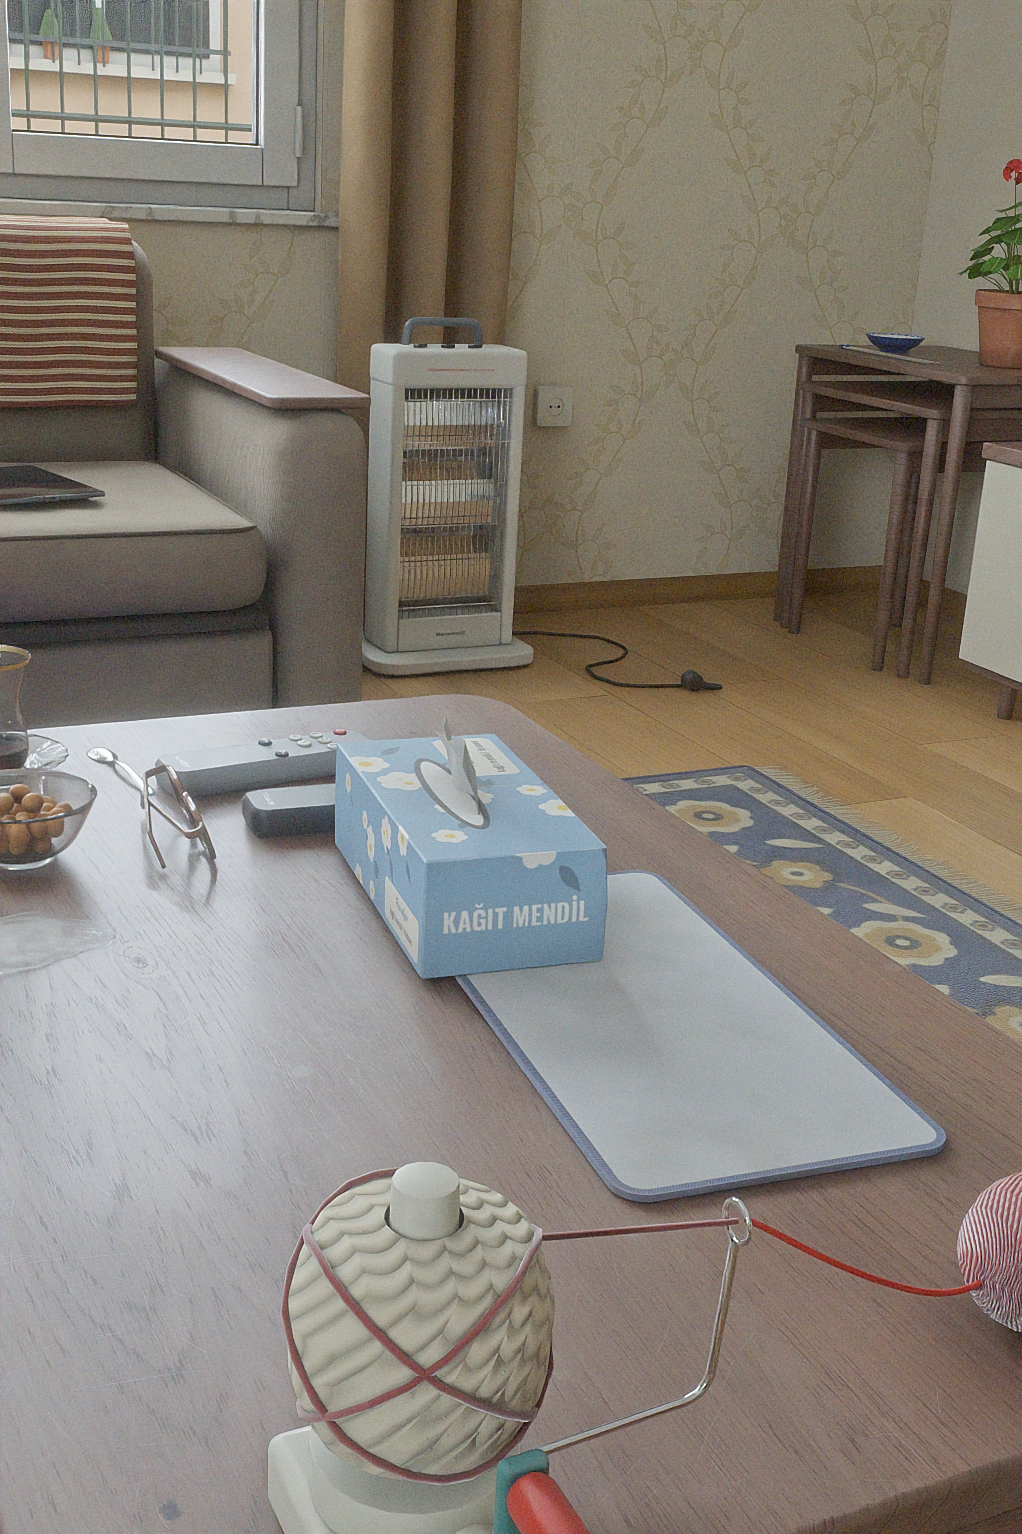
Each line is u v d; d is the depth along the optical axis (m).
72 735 1.409
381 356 3.123
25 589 2.298
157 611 2.408
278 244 3.280
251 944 1.049
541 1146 0.847
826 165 3.737
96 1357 0.681
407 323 3.160
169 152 3.150
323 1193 0.798
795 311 3.821
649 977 1.023
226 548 2.406
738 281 3.735
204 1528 0.599
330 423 2.437
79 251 2.778
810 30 3.618
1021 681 3.037
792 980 1.040
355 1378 0.524
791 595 3.731
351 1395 0.527
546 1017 0.967
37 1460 0.626
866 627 3.800
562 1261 0.758
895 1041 0.972
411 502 3.220
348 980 1.009
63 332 2.804
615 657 3.450
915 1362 0.704
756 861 2.431
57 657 2.370
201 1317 0.708
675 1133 0.856
